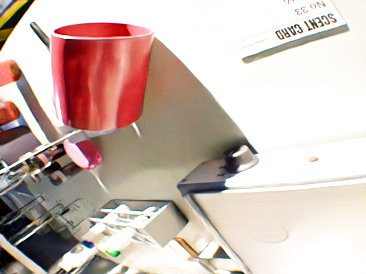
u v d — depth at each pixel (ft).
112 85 0.625
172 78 0.774
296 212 0.584
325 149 0.598
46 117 1.300
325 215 0.545
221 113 0.766
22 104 1.378
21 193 2.887
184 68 0.733
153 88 0.832
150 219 1.049
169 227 1.103
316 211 0.552
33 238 4.134
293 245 0.661
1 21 1.616
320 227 0.573
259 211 0.643
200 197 0.723
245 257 0.817
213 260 1.206
